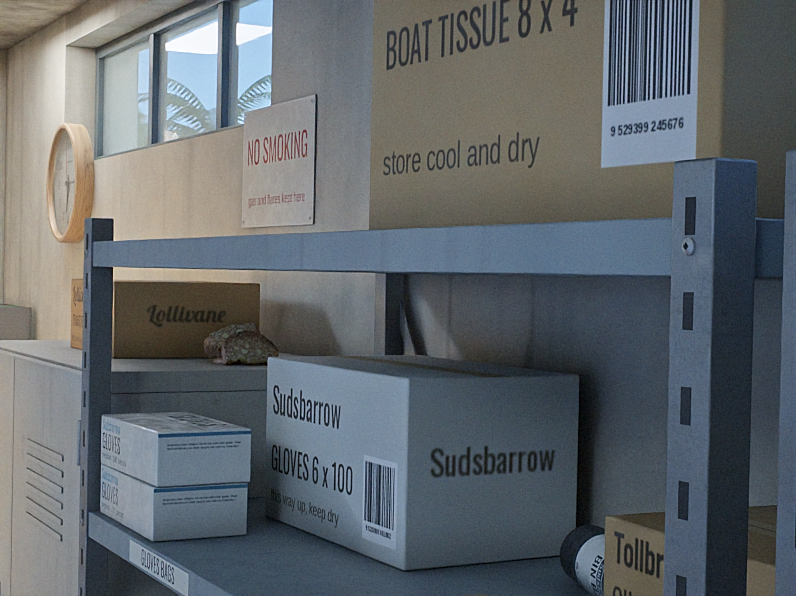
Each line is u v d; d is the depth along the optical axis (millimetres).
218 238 1356
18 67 4129
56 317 3703
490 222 1028
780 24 840
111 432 1702
